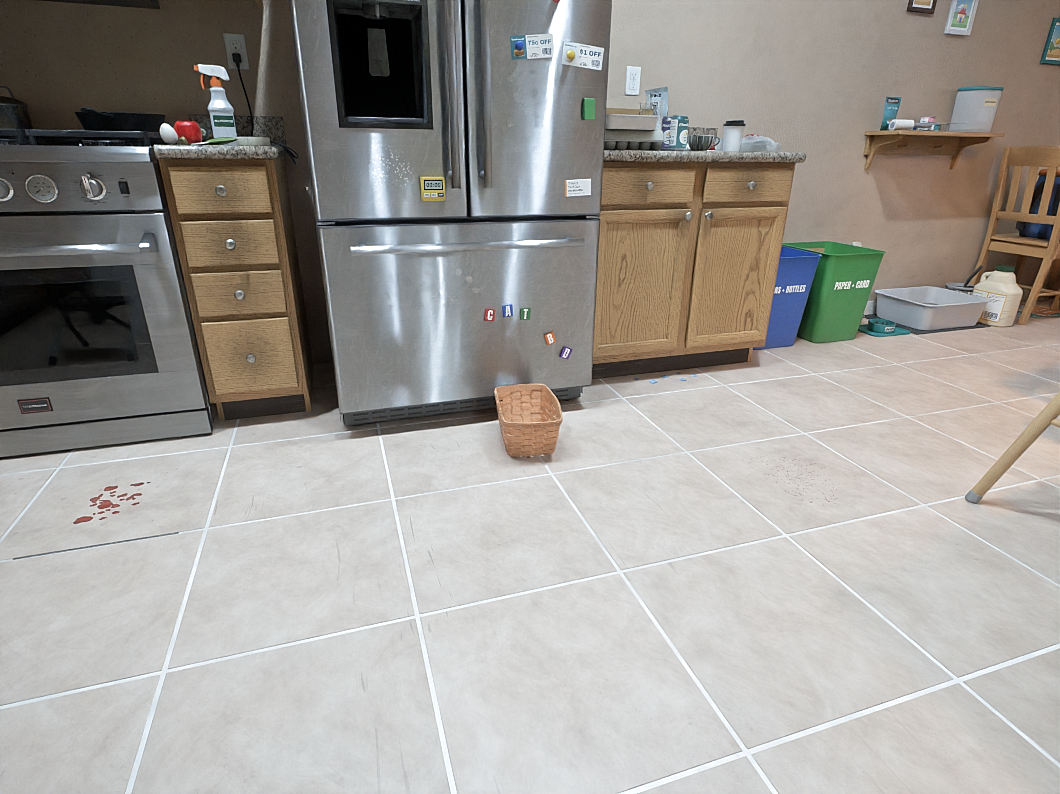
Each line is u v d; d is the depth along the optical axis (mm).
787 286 2843
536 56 1737
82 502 1639
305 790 917
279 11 2176
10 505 1621
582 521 1585
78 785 920
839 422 2183
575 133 1856
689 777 944
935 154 3325
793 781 940
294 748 981
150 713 1039
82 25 2021
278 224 1885
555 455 1922
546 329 2073
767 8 2740
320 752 975
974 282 3694
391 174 1733
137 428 1935
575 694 1084
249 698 1068
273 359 2012
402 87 1774
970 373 2684
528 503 1662
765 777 947
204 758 963
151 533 1513
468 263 1901
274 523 1559
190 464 1839
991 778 949
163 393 1911
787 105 2951
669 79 2719
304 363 2143
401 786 925
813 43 2874
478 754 975
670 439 2039
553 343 2102
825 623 1255
